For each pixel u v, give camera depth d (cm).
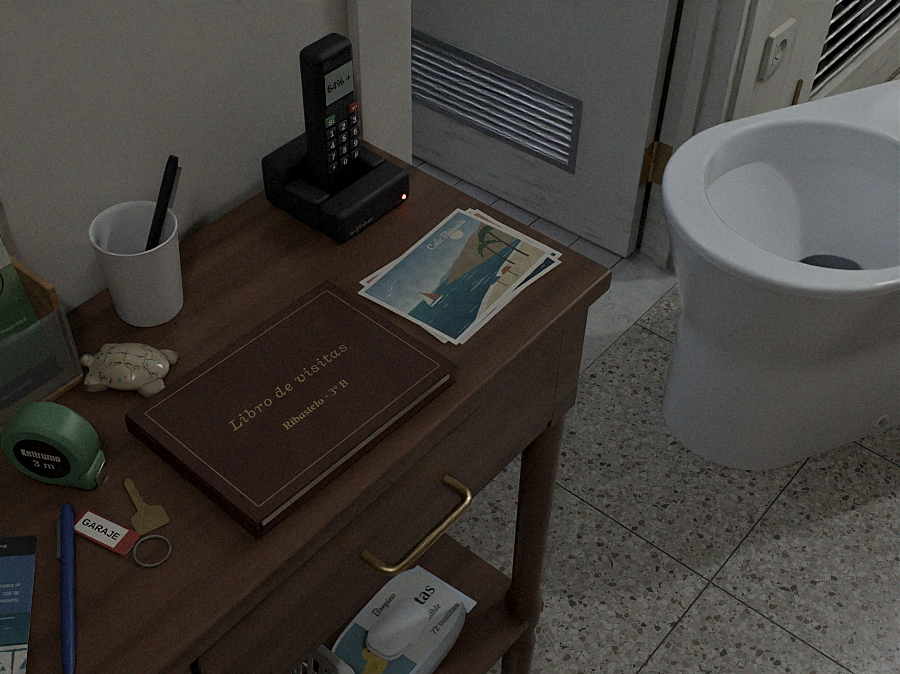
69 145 90.9
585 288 100.8
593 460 190.3
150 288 92.9
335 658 119.7
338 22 109.2
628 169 212.6
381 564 89.9
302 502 83.3
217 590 78.2
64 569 77.9
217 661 80.6
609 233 224.8
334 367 90.7
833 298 153.2
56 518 82.1
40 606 77.0
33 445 80.7
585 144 215.8
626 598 171.5
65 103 88.7
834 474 189.3
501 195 238.1
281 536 81.5
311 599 87.6
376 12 110.6
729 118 199.9
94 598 77.5
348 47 98.1
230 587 78.4
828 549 178.6
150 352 91.5
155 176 99.9
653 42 193.5
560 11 202.1
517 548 129.0
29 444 80.7
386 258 103.1
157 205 93.1
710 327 171.5
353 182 107.8
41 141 88.6
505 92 221.6
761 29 191.0
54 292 85.3
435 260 102.5
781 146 183.6
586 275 102.0
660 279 222.7
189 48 96.0
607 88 205.1
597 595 171.8
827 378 177.0
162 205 93.0
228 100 102.5
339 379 89.8
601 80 205.0
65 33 85.7
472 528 180.0
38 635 75.5
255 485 82.3
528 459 117.4
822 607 171.2
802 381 175.1
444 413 90.1
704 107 199.1
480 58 219.9
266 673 87.5
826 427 187.3
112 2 87.7
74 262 97.2
